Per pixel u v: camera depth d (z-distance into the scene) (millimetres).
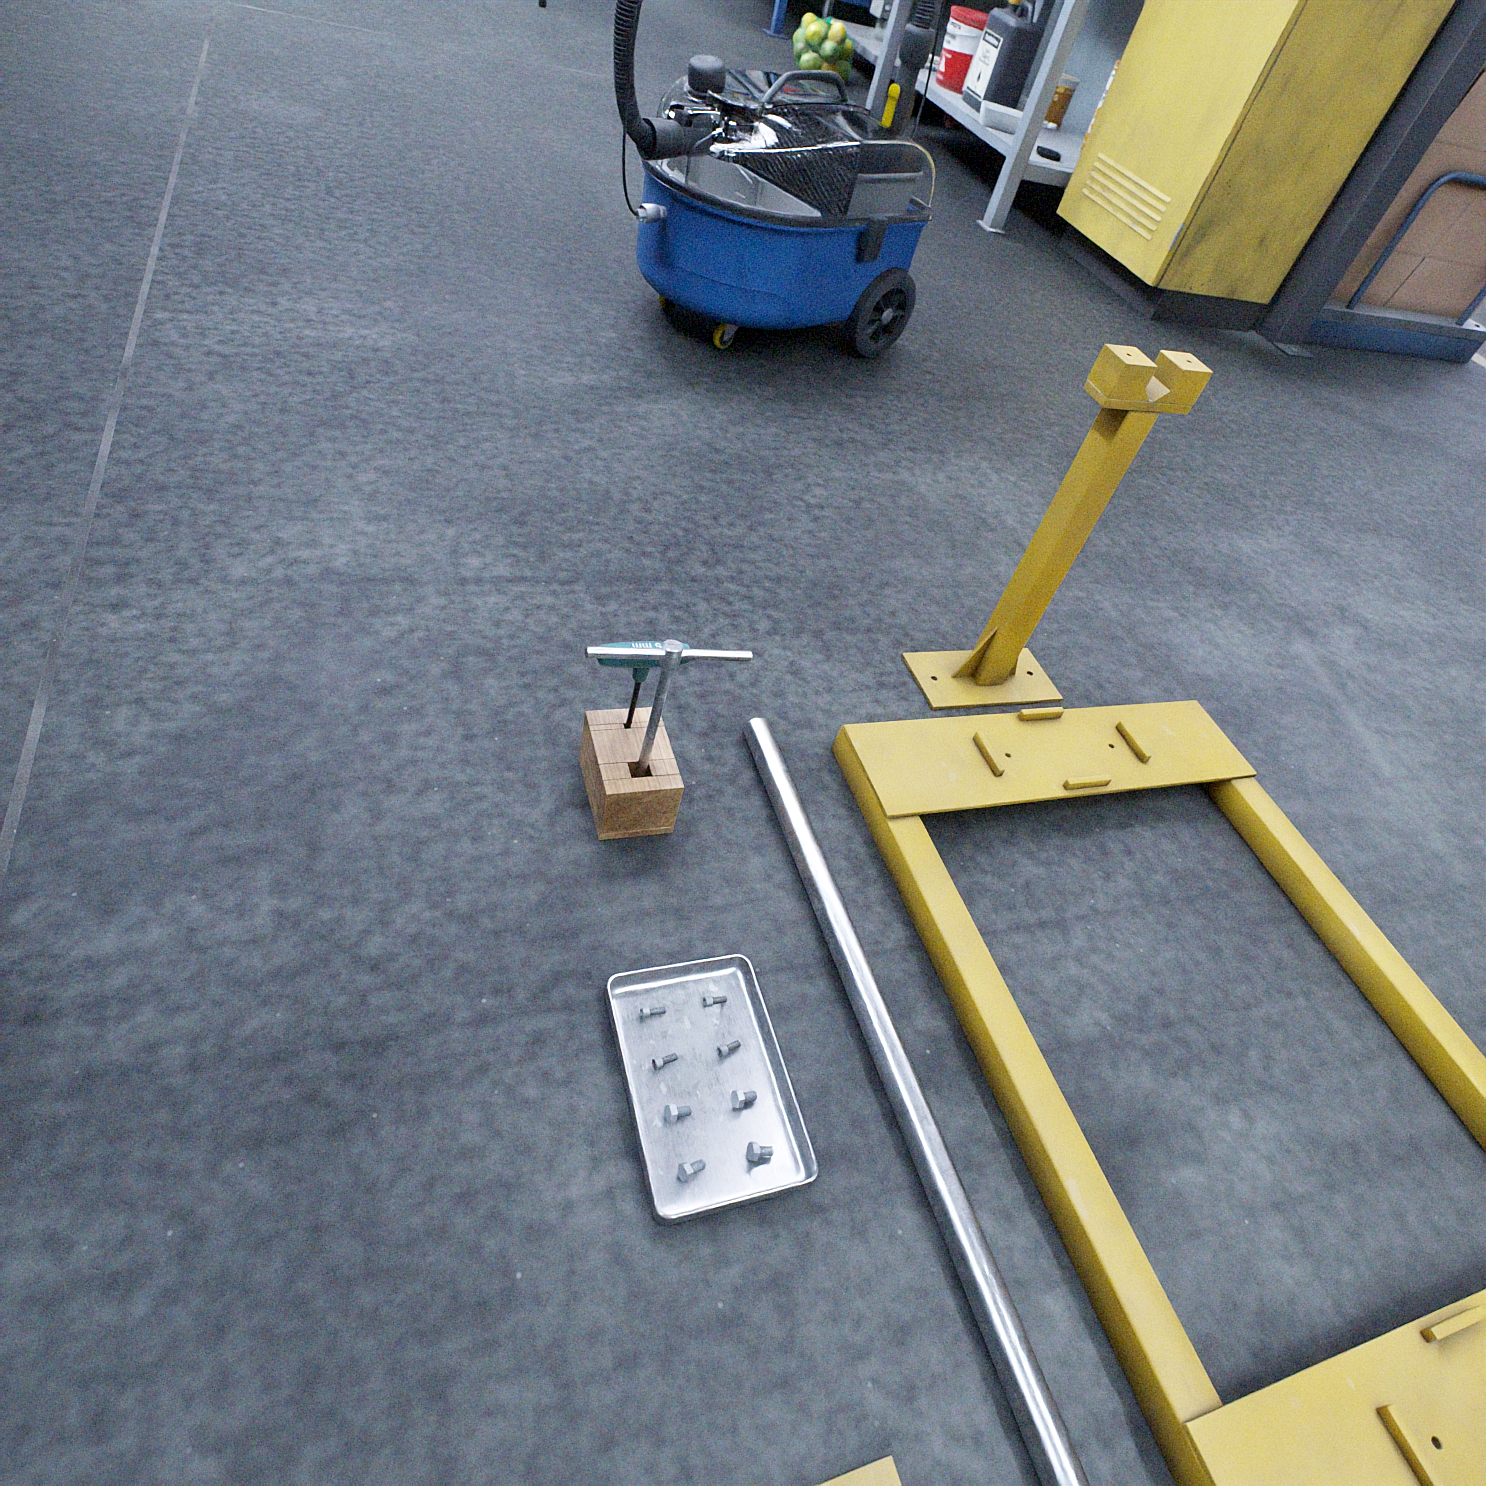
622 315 1710
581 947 809
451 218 1835
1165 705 1180
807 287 1605
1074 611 1370
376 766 890
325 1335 583
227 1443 538
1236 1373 694
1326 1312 741
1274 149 2171
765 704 1076
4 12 2047
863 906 910
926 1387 640
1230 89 2099
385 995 740
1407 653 1517
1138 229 2374
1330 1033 936
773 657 1138
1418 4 2014
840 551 1335
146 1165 623
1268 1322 725
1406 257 2575
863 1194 720
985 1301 663
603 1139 703
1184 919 997
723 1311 643
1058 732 1092
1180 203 2250
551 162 2201
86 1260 581
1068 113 3190
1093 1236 698
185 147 1774
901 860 919
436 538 1145
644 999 786
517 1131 692
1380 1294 761
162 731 861
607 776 853
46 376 1187
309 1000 723
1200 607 1464
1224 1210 780
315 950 752
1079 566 1464
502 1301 617
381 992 740
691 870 892
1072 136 2994
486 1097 704
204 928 743
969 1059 822
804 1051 790
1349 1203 811
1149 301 2433
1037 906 962
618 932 827
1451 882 1143
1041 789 1017
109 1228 595
